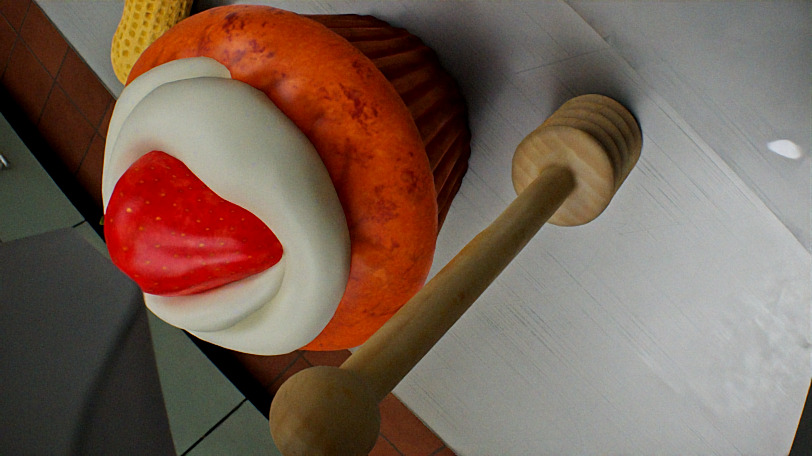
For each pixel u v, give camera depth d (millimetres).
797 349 173
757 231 168
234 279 144
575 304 194
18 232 1419
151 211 137
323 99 142
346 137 143
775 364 176
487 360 211
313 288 142
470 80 185
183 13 203
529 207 137
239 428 1457
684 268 179
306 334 149
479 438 222
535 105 180
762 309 173
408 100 159
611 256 185
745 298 174
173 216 137
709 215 172
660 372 190
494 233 127
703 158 168
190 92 138
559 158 153
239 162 133
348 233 145
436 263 207
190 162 137
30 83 1640
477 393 217
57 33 1546
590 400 202
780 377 177
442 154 163
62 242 55
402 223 147
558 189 146
